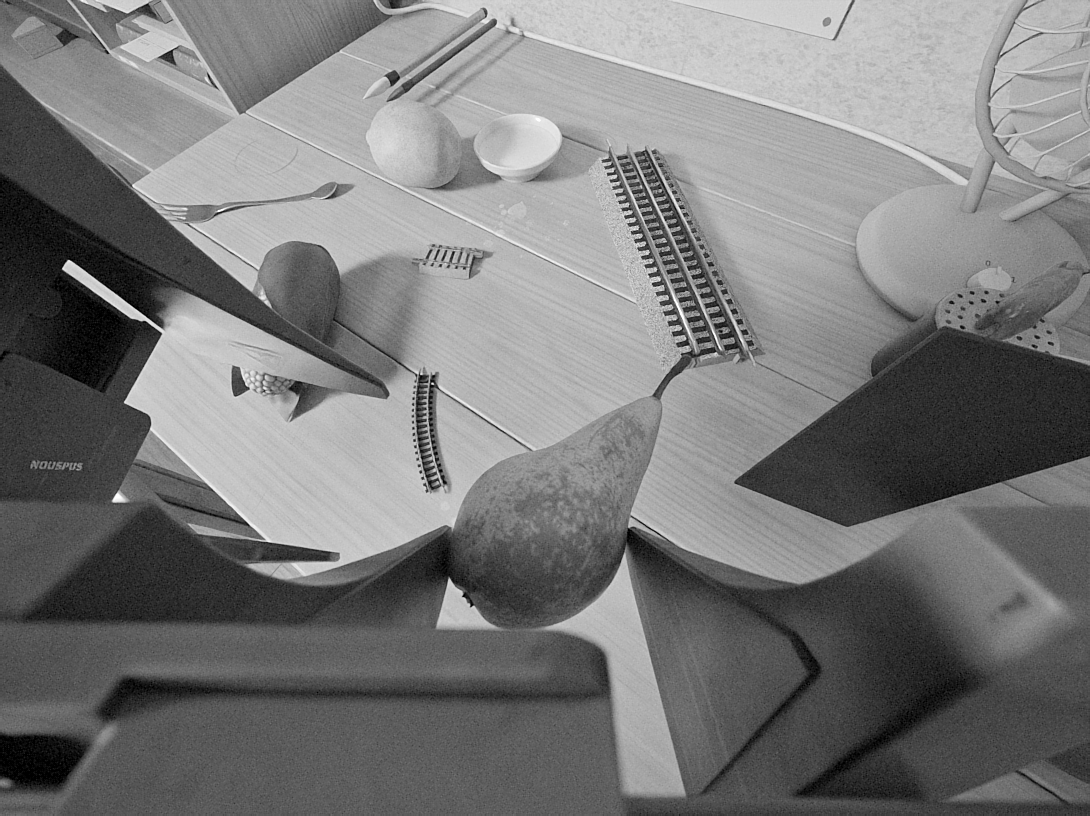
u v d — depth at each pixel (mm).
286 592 56
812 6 386
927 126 405
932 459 183
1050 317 302
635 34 492
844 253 368
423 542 115
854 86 414
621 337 344
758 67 447
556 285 371
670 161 433
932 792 53
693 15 447
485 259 390
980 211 337
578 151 449
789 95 450
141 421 146
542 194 423
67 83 635
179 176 471
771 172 418
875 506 235
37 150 90
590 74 510
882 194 396
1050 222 336
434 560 122
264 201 439
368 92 468
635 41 497
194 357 360
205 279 117
